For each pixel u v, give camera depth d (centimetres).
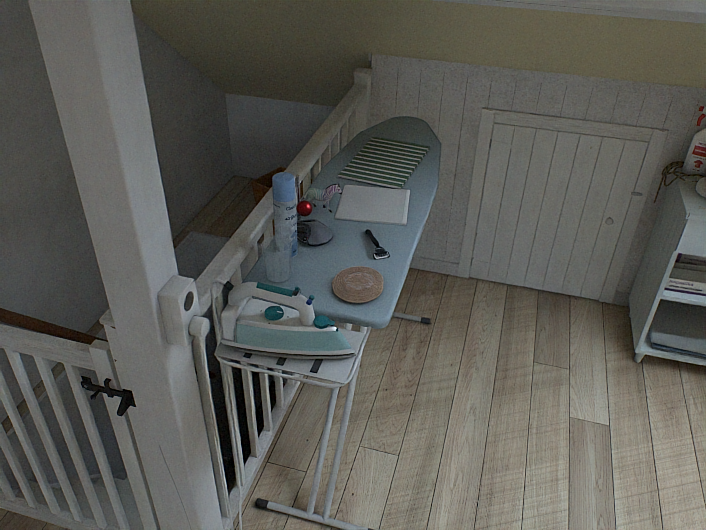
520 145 262.5
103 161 99.7
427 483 213.3
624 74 232.7
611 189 262.2
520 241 287.8
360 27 235.6
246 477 203.1
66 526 188.6
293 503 206.6
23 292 230.8
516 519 202.9
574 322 281.9
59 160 237.0
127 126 98.3
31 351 142.3
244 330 133.1
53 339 139.7
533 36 216.1
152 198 109.0
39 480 177.6
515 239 287.9
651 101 239.9
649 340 259.8
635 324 263.5
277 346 133.1
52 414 248.7
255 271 158.0
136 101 99.5
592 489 212.3
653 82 234.9
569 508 206.4
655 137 245.5
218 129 359.4
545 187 269.9
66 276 252.7
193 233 336.4
